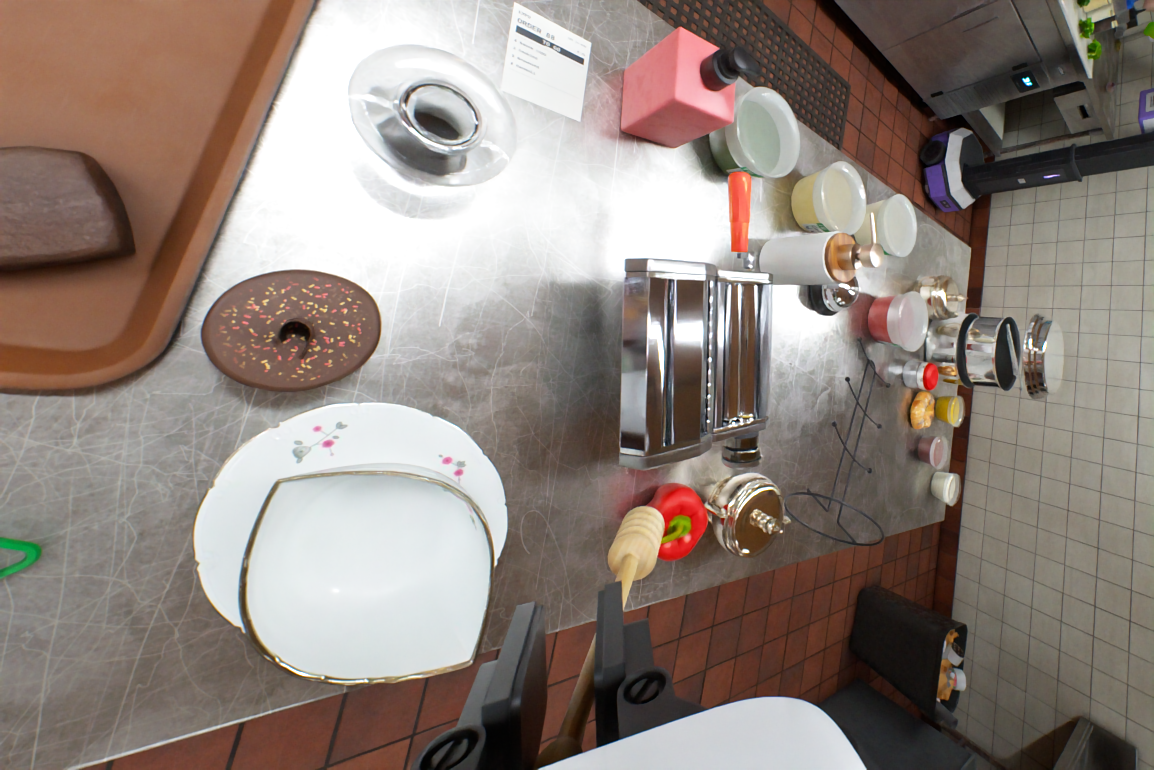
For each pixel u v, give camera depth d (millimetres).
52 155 261
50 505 280
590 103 514
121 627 298
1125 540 2459
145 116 301
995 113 3140
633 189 552
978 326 1016
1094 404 2688
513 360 461
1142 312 2626
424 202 409
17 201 254
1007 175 2604
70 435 285
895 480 992
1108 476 2569
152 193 303
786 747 70
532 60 471
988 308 3251
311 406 359
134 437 301
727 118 495
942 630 2123
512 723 98
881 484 952
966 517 3049
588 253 514
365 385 382
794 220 756
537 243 476
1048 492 2754
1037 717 2557
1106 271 2793
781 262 662
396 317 396
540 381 479
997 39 2115
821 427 810
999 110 3194
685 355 441
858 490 893
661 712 93
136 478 302
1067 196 3044
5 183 251
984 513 2977
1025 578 2740
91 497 290
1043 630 2623
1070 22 1950
